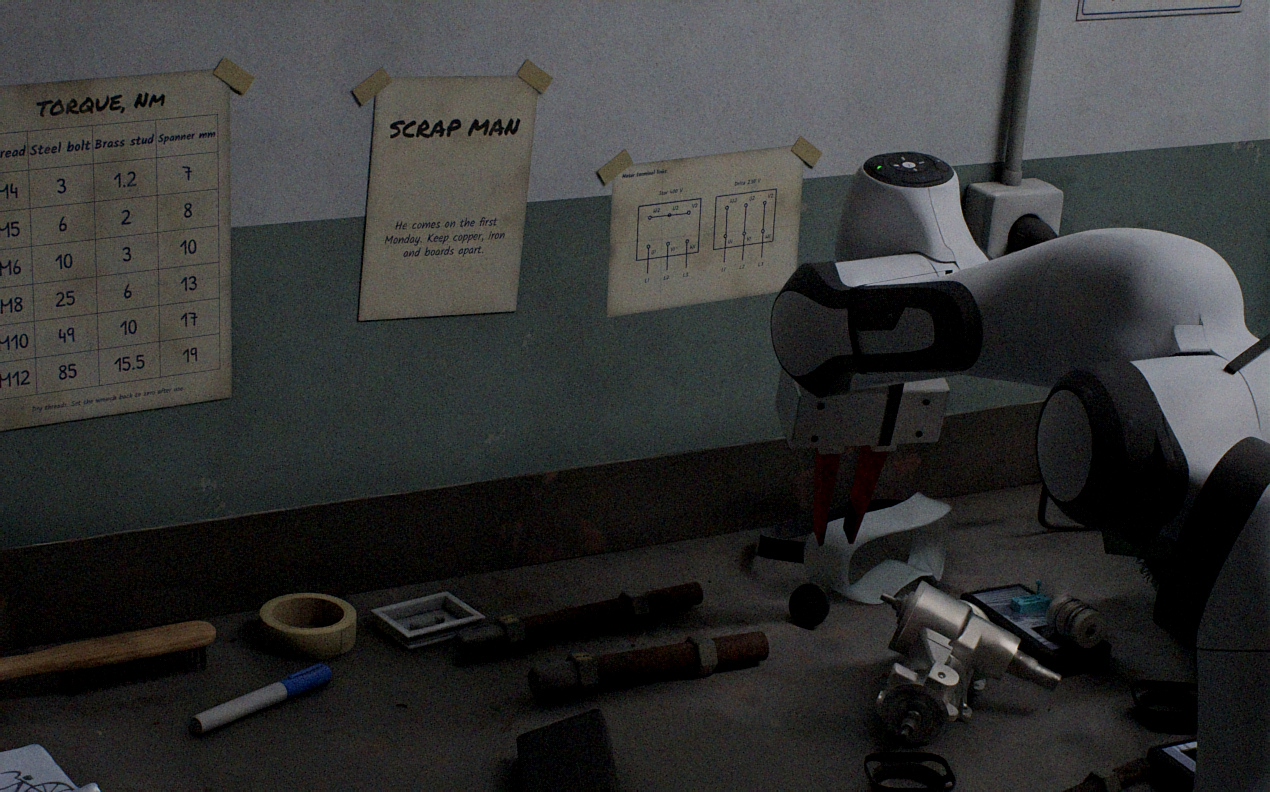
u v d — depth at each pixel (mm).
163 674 2054
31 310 2022
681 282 2324
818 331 1864
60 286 2027
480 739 1997
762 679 2130
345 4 2067
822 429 2076
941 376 1931
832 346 1855
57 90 1971
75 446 2083
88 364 2062
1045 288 1673
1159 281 1592
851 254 1978
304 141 2091
